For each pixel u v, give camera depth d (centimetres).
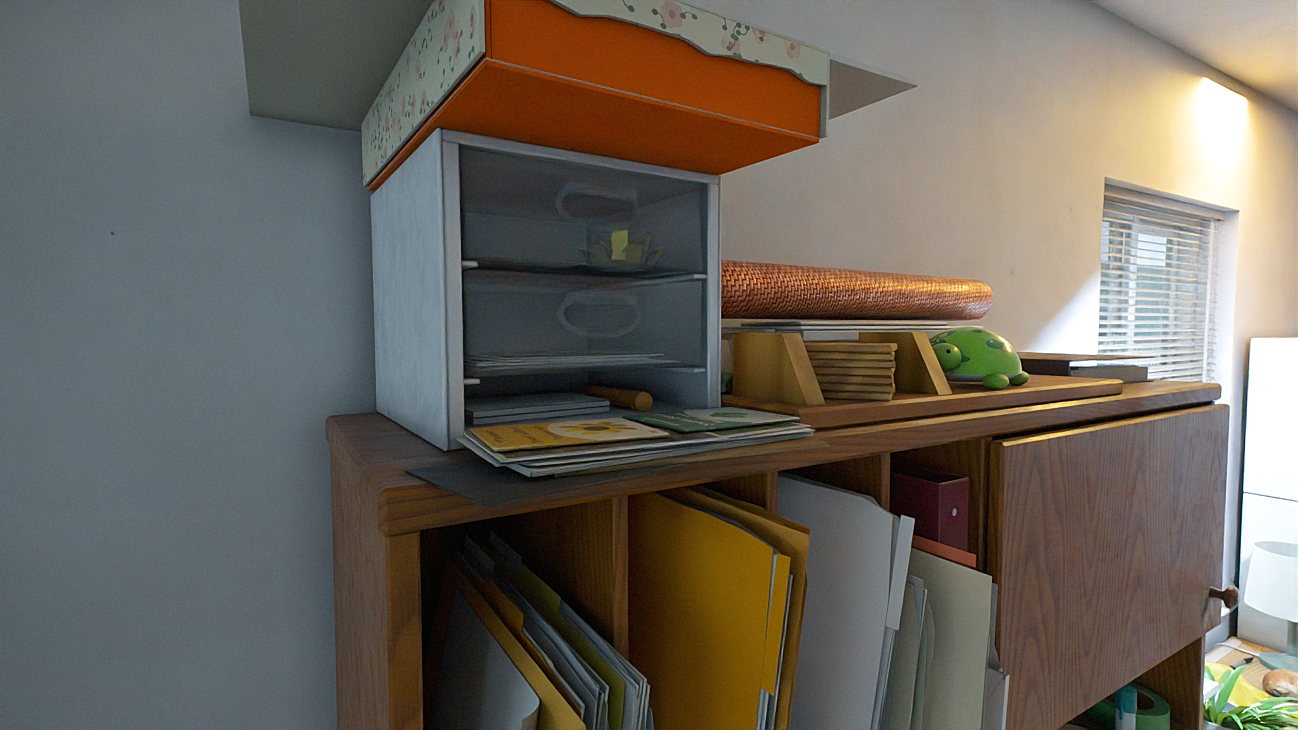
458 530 69.2
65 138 52.9
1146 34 155.1
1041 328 136.5
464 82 35.4
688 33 38.5
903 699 52.2
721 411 52.3
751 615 42.6
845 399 57.9
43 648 53.7
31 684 53.5
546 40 34.0
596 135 44.0
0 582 52.2
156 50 55.7
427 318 45.9
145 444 56.5
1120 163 151.6
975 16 118.6
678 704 48.0
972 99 119.4
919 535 60.1
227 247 59.0
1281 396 188.8
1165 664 100.6
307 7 39.3
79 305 53.8
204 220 58.0
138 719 57.3
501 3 32.5
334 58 46.7
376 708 38.8
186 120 57.0
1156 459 81.3
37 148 52.1
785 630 41.6
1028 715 67.2
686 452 40.1
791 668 41.4
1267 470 191.9
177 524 58.0
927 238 114.3
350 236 64.4
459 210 43.2
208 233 58.2
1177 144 167.5
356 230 64.6
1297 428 186.2
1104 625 75.7
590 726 36.7
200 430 58.6
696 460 39.3
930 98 112.8
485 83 34.7
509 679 42.8
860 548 52.7
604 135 44.0
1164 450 82.5
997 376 65.9
